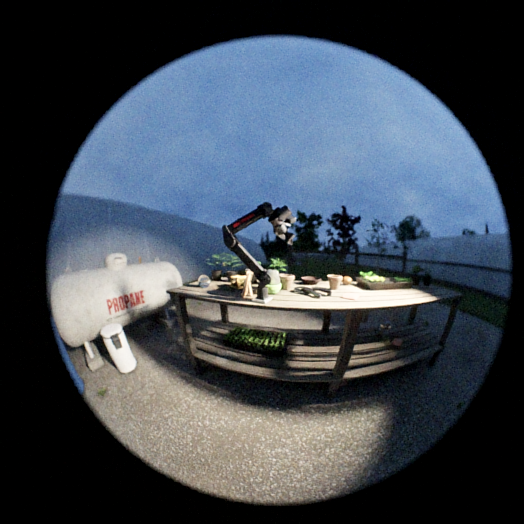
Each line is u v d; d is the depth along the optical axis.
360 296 0.751
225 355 0.863
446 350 0.510
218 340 1.049
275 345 0.961
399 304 0.532
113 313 0.589
